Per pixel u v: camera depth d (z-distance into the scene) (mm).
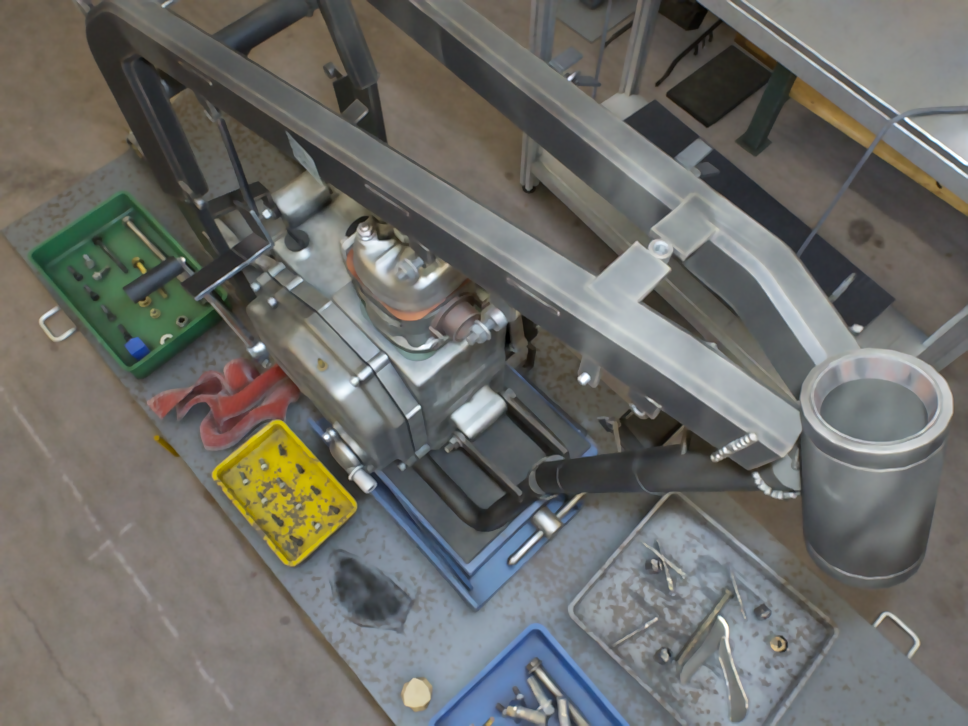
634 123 1904
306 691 1569
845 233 2061
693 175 377
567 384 1270
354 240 617
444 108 2255
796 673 1072
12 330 1933
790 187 2128
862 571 354
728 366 328
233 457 1184
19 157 2175
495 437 929
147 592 1654
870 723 1049
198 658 1596
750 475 396
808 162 2166
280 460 1209
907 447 286
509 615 1110
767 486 389
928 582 1663
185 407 1209
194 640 1612
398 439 748
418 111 2250
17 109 2254
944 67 1083
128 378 1275
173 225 1409
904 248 2040
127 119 599
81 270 1363
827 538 351
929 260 2023
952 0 1142
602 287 345
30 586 1660
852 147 2190
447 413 781
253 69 445
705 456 438
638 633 1097
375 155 401
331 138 410
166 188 655
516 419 919
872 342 1751
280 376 1237
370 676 1075
